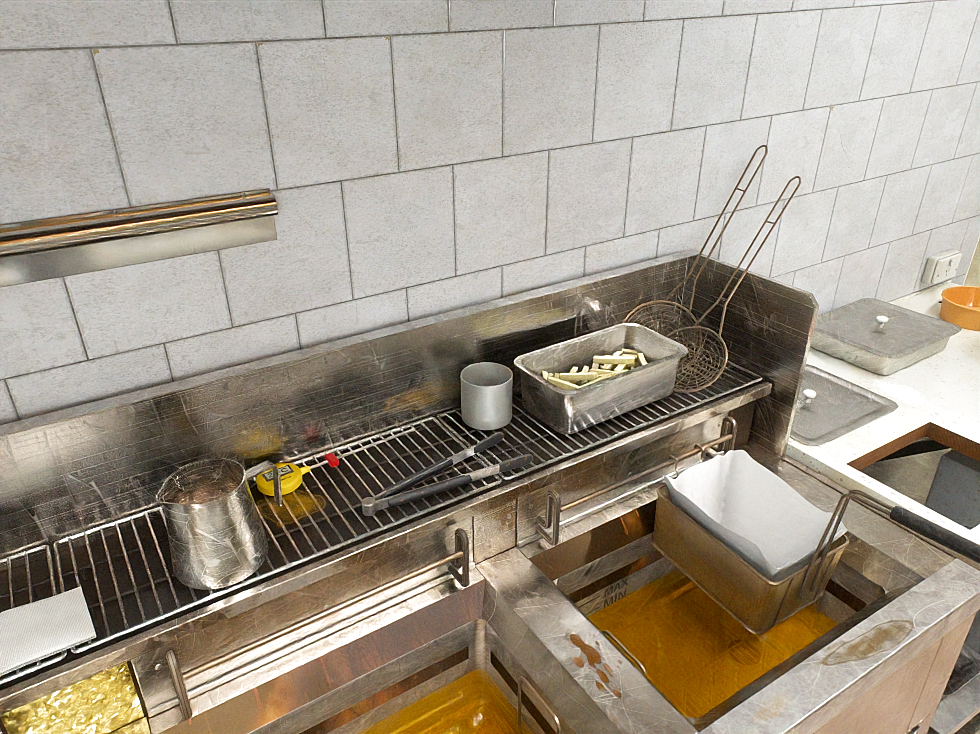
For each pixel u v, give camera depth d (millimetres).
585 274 1520
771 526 1369
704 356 1631
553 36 1257
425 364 1367
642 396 1424
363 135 1146
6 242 928
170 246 1054
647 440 1379
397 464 1325
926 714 1409
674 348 1460
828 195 1862
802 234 1869
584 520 1397
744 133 1607
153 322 1088
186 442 1173
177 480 1037
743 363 1592
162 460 1163
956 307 2077
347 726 1171
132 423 1114
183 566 1011
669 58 1412
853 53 1693
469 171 1273
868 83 1765
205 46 982
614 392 1368
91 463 1105
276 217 1123
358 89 1113
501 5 1184
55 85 914
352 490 1260
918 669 1265
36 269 977
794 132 1694
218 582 1017
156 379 1125
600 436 1400
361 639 1156
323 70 1075
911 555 1309
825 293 2037
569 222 1440
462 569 1202
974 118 2077
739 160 1633
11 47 878
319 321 1233
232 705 1062
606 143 1411
